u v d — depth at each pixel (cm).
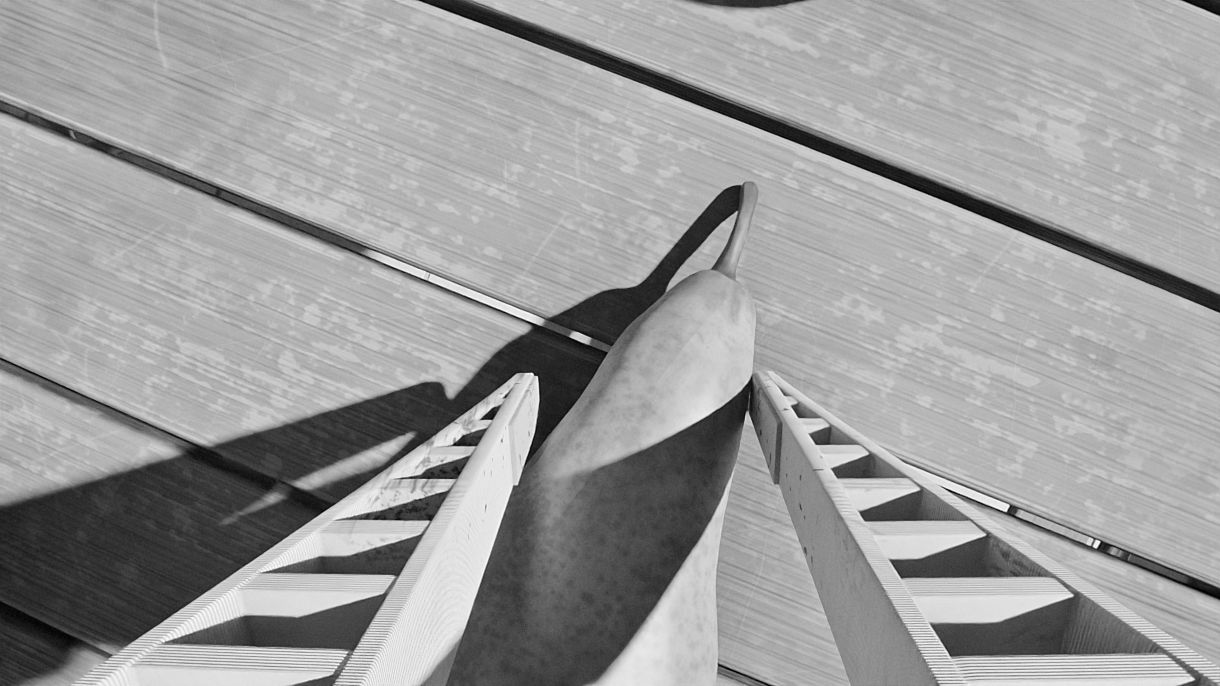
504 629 11.9
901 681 6.5
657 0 17.7
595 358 18.3
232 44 18.5
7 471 19.6
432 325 18.5
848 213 17.7
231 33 18.4
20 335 19.3
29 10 18.8
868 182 17.6
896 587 7.1
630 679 11.6
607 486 12.9
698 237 17.9
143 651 6.4
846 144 17.7
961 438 17.8
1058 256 17.4
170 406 19.1
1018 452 17.7
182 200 18.8
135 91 18.7
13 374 19.7
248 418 19.0
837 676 18.3
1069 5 17.0
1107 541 17.7
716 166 17.8
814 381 17.9
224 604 7.2
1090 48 17.0
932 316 17.7
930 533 8.2
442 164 18.3
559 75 17.9
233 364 18.9
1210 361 17.2
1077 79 17.1
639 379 13.8
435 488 9.8
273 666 6.2
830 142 17.8
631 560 12.4
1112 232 17.3
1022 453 17.7
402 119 18.3
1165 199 17.1
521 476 14.4
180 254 18.9
